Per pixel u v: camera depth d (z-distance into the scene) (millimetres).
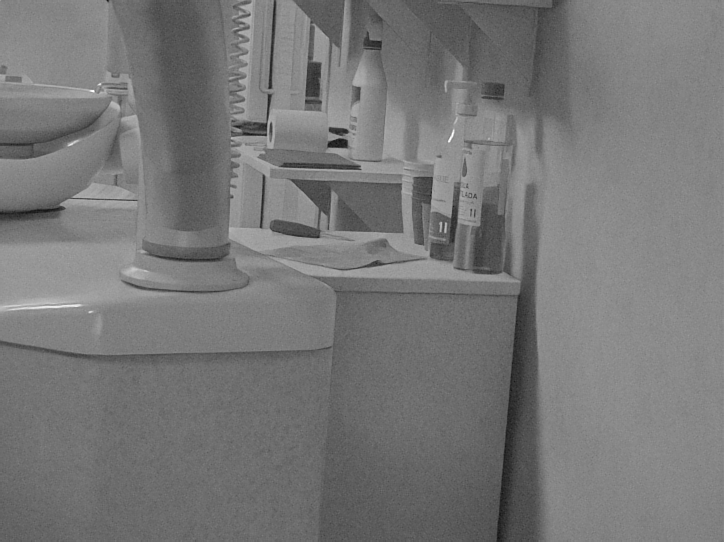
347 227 3582
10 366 1536
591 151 2279
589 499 2253
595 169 2264
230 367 1559
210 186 1502
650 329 2079
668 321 2029
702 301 1942
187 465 1559
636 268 2125
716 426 1900
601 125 2248
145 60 1265
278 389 1584
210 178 1493
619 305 2173
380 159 3072
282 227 2747
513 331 2493
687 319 1979
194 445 1559
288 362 1583
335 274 2404
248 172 4725
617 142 2194
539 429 2441
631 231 2143
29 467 1542
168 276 1535
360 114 3047
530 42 2479
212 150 1454
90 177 1942
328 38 3616
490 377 2497
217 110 1398
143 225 1682
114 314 1497
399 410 2470
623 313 2160
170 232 1542
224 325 1543
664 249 2046
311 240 2719
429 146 3014
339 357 2432
